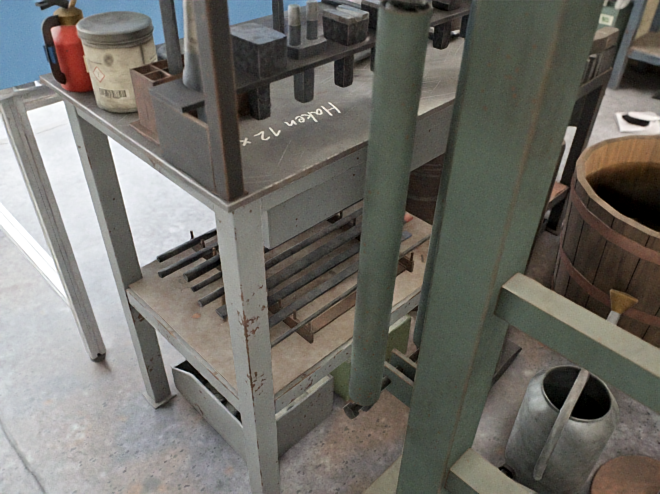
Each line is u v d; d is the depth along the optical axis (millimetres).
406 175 684
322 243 1348
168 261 1286
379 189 688
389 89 609
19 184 2246
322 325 1136
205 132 651
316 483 1315
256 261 796
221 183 676
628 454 1390
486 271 710
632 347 661
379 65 602
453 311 786
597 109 1798
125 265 1193
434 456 979
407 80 601
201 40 577
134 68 779
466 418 917
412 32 570
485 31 573
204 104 687
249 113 869
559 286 1681
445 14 959
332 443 1395
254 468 1108
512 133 600
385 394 1511
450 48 1105
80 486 1297
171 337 1135
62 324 1678
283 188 769
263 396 973
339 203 977
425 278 963
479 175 655
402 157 661
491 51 577
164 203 2168
